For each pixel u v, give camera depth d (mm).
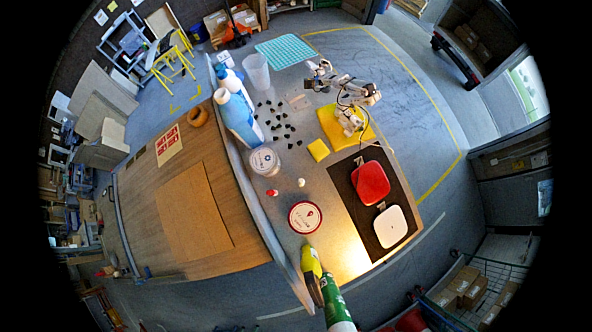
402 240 460
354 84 391
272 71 659
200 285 1135
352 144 557
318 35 1870
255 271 1192
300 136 575
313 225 451
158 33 1362
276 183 538
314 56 677
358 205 505
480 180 1159
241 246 533
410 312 740
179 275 456
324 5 2051
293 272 425
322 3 1961
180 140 651
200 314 1015
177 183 597
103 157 1160
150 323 796
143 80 1775
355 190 503
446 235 1133
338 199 517
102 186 1454
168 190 590
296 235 494
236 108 352
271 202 523
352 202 510
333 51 1763
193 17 1567
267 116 600
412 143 1420
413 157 1383
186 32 1768
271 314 1056
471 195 1204
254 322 1021
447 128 1450
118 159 1459
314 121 587
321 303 234
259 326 1005
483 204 1115
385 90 1588
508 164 611
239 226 553
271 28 1969
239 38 1732
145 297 983
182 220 556
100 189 1441
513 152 508
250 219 559
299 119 591
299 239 490
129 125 1700
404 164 1372
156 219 560
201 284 1139
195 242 532
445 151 1378
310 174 541
